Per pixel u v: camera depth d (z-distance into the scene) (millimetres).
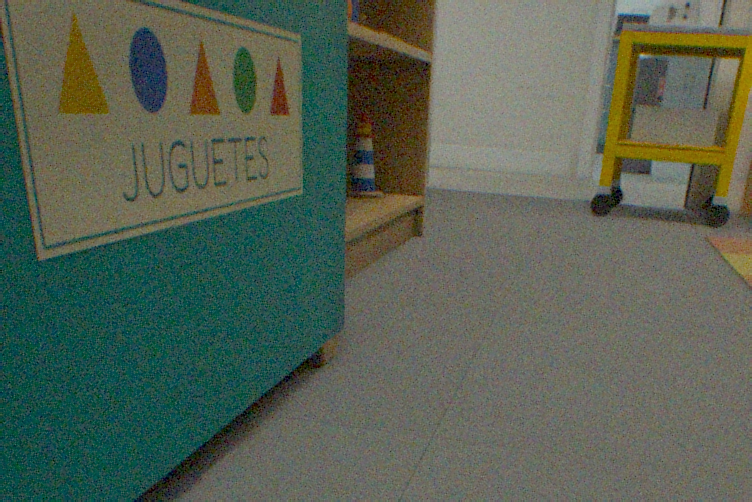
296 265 759
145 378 513
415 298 1266
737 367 1016
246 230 635
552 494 642
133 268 481
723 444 766
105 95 429
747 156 2747
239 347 653
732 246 2012
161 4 470
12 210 372
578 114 3878
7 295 377
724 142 2600
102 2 416
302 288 785
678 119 2362
